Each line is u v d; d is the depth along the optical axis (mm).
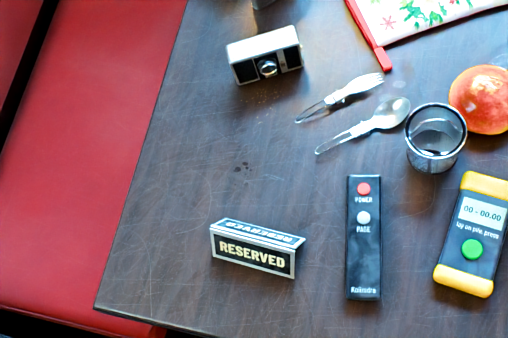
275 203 915
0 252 1298
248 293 877
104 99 1375
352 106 944
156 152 984
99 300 918
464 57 935
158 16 1425
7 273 1279
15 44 1320
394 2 963
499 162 870
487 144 882
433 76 934
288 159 935
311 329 843
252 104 979
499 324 798
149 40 1408
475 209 829
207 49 1031
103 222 1273
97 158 1328
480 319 805
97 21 1456
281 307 861
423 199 873
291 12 1023
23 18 1331
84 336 1680
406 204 876
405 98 911
